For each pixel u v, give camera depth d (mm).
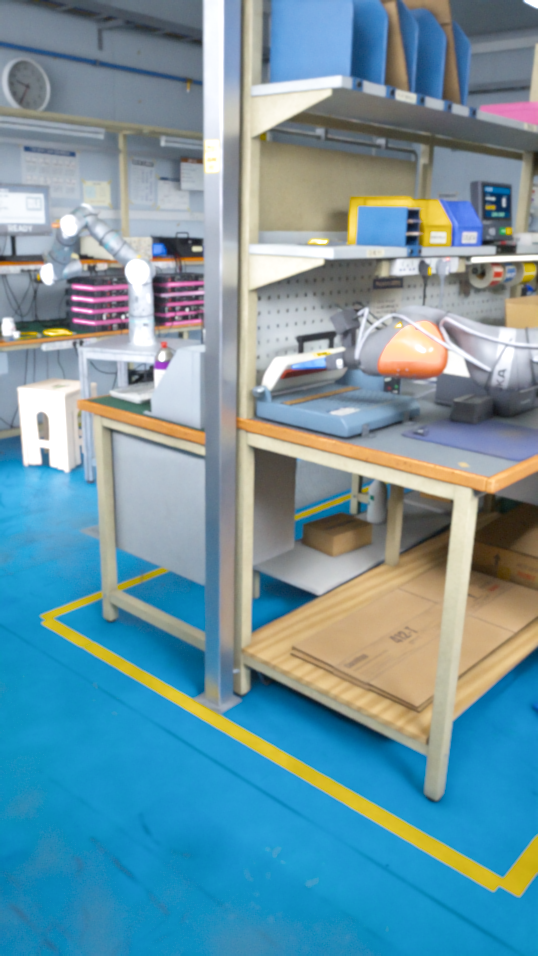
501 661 2241
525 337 1645
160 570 3159
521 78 6984
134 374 5025
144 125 4875
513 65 7004
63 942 1532
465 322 1707
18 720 2201
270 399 2024
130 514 2589
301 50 1761
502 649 2305
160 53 5360
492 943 1554
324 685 2103
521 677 2477
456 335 1735
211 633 2226
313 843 1793
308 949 1531
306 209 2181
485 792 1969
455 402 2060
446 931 1578
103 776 1990
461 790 1974
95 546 3373
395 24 1786
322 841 1800
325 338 2103
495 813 1900
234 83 1792
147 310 3999
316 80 1692
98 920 1582
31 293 5040
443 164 7644
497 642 2311
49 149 4906
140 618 2778
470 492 1667
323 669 2176
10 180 4762
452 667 1803
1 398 5048
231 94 1793
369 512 3322
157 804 1900
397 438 1917
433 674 2137
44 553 3289
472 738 2176
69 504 3854
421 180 2553
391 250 1930
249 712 2265
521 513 3052
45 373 5251
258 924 1583
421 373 1706
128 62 5189
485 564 2787
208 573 2176
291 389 2217
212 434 2041
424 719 1969
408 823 1861
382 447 1836
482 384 1695
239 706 2291
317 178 2187
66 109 4933
